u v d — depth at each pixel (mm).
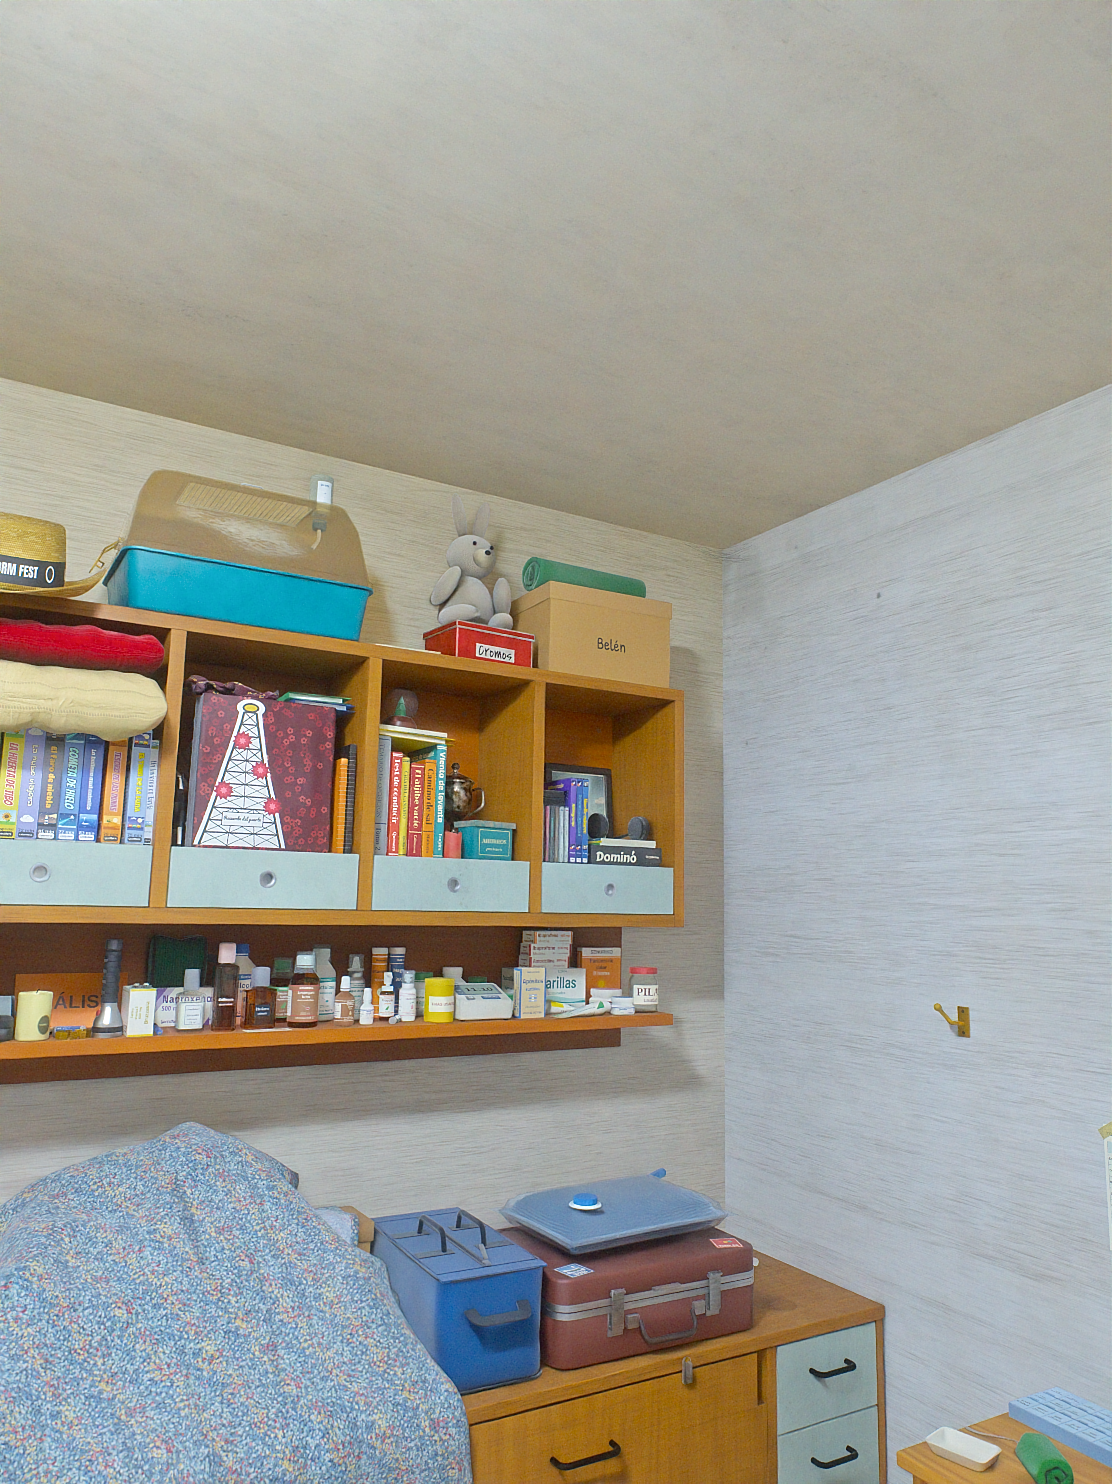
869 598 2455
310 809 2006
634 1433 1878
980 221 1525
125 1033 1828
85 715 1702
